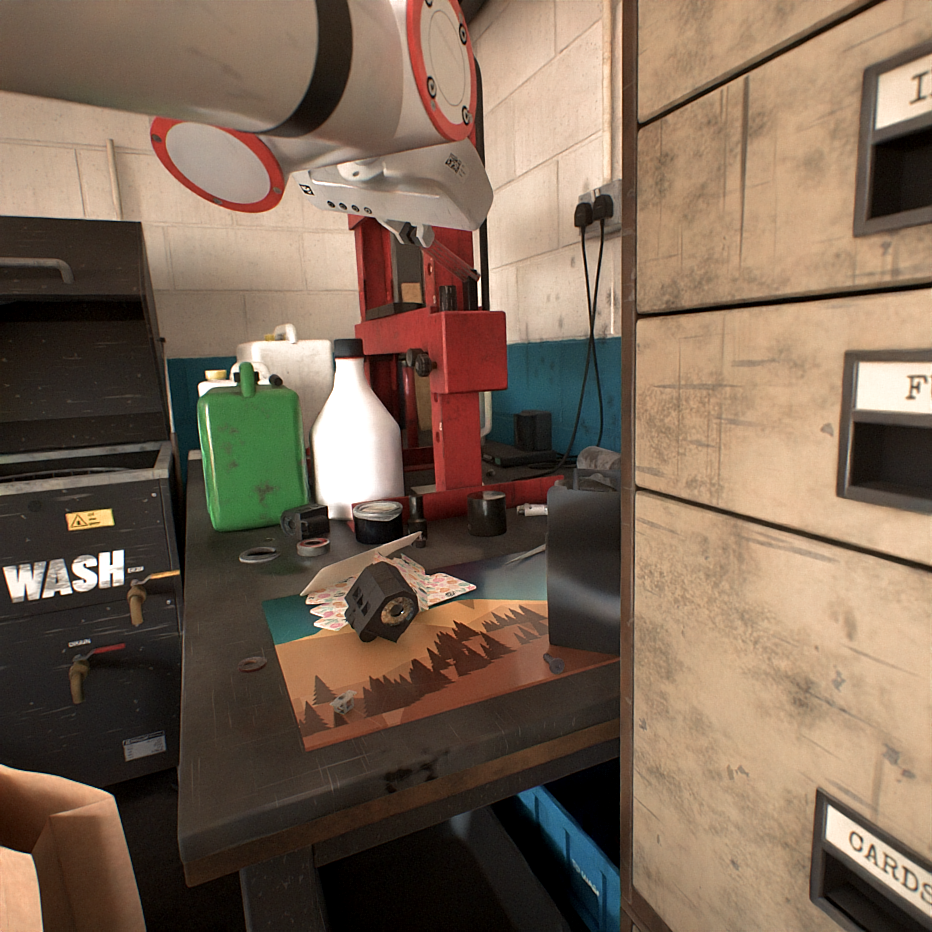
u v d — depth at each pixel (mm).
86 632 1447
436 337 957
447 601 704
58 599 1413
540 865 1132
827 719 297
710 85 321
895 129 239
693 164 335
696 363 349
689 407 358
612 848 1149
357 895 1080
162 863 1385
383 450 1082
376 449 1072
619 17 1285
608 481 859
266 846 400
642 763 438
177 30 194
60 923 922
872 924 296
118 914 1007
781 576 313
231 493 1018
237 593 763
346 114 292
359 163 532
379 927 1017
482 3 1756
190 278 2154
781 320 296
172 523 1489
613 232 1383
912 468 269
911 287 344
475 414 1066
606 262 1411
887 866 277
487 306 984
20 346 1865
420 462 1571
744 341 317
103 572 1442
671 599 390
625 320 403
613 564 547
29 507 1361
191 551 942
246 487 1024
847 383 268
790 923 332
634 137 377
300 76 250
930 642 250
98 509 1420
